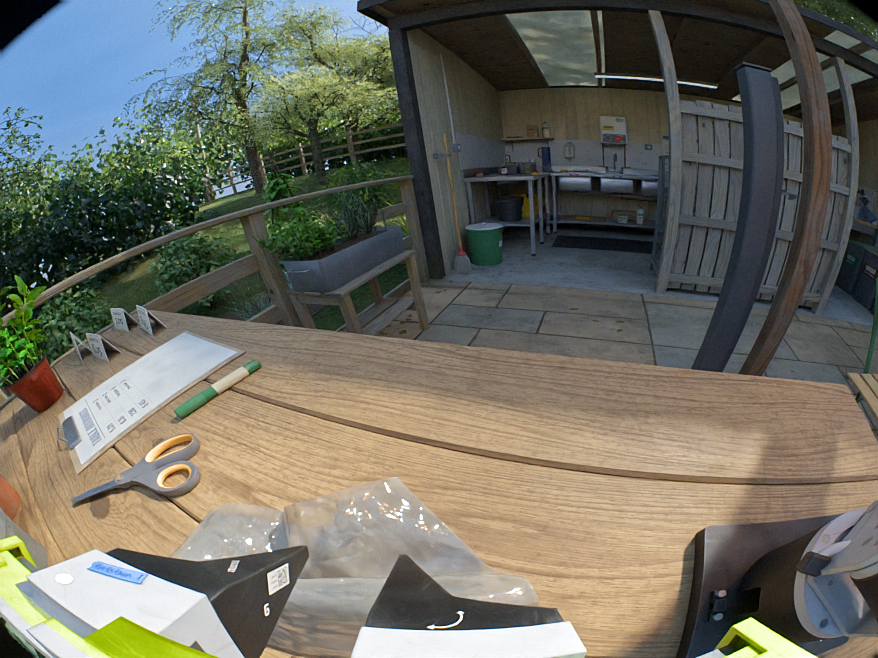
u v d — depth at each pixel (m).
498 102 3.288
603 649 0.098
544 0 0.930
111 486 0.202
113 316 0.601
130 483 0.213
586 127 3.229
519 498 0.217
